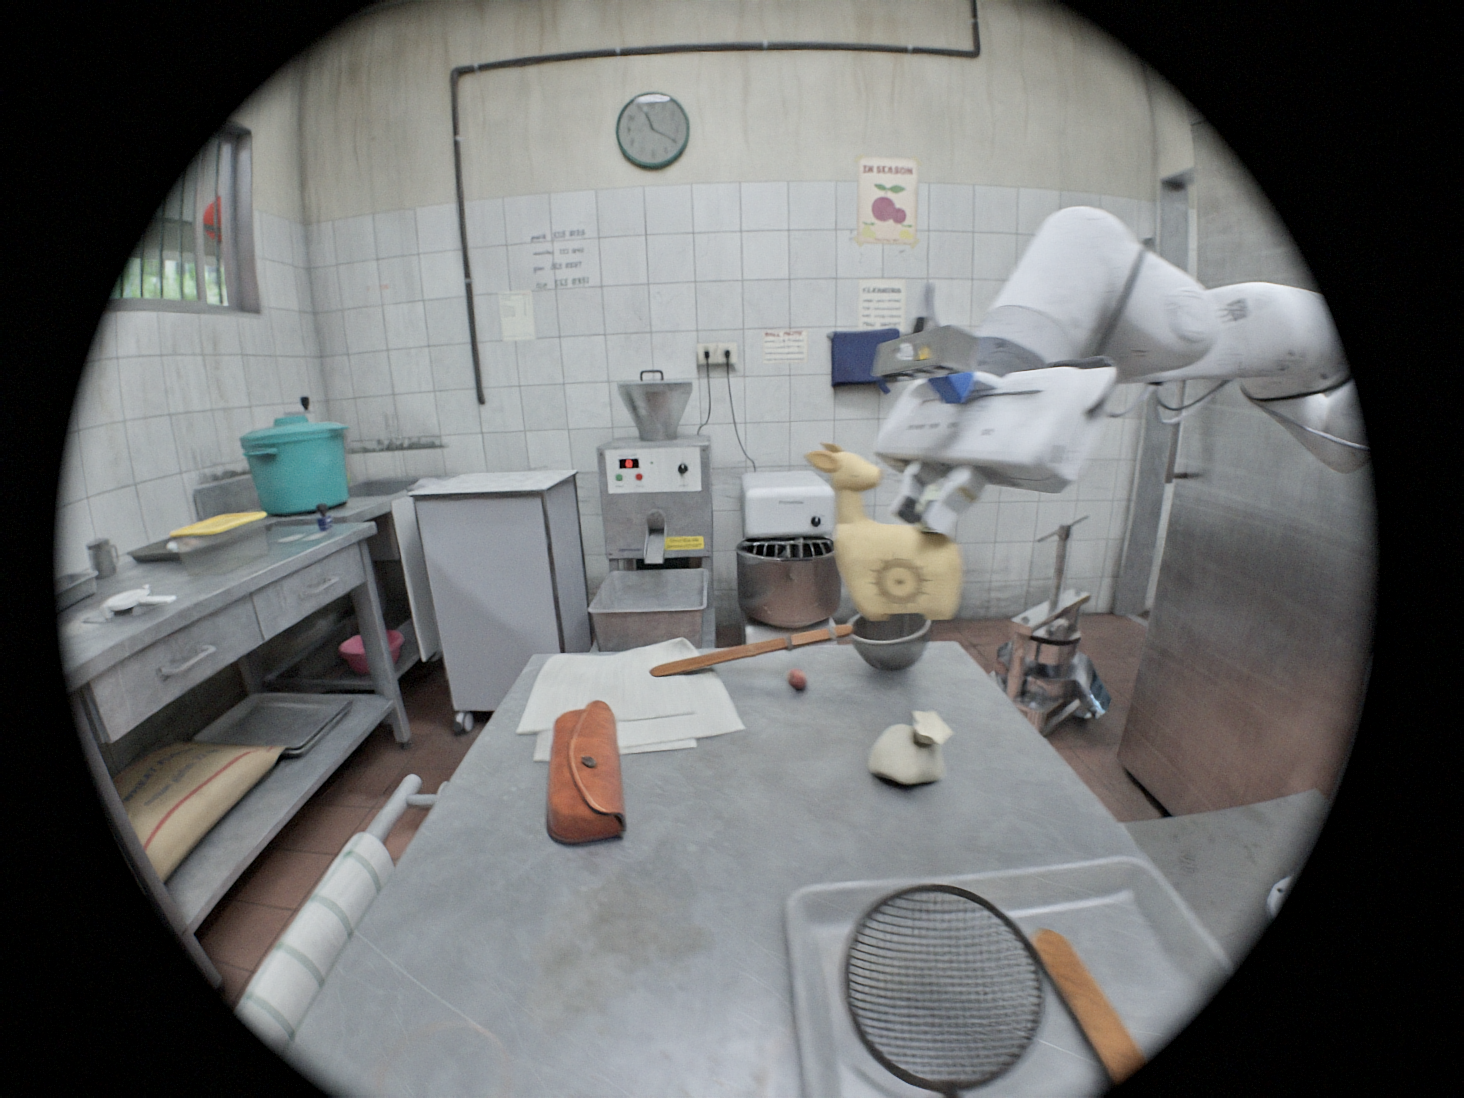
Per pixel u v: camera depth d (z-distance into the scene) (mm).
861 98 2159
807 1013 291
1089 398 319
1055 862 409
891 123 2188
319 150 2186
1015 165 2227
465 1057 285
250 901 1242
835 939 362
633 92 2155
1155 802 1502
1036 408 336
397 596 2803
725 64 2122
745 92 2157
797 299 2404
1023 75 2108
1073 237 372
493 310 2412
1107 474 2622
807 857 435
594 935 371
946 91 2142
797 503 2047
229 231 1922
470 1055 287
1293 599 1032
